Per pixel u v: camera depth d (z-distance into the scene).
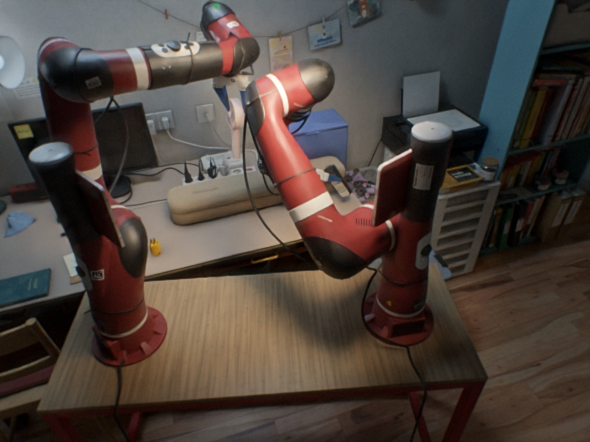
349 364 1.170
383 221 0.992
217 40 1.104
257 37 1.877
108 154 1.798
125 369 1.178
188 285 1.412
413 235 1.035
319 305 1.331
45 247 1.626
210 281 1.423
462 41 2.209
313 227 0.992
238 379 1.145
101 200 0.876
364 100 2.234
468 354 1.183
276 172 1.001
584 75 1.985
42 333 1.276
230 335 1.255
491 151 2.178
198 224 1.705
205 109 1.986
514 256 2.570
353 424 1.821
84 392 1.129
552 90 1.997
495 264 2.523
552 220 2.445
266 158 1.014
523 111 1.985
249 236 1.640
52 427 1.149
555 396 1.890
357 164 2.471
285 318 1.296
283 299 1.354
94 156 1.113
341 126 1.844
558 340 2.111
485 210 2.175
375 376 1.140
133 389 1.131
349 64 2.088
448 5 2.068
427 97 2.291
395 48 2.114
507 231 2.427
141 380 1.151
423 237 1.039
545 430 1.779
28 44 1.628
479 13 2.145
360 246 1.005
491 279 2.433
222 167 1.871
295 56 1.980
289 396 1.129
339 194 1.834
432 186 0.948
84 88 0.869
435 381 1.125
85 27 1.653
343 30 1.979
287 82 1.000
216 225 1.697
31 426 1.856
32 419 1.880
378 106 2.283
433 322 1.257
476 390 1.166
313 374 1.150
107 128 1.733
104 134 1.744
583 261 2.521
